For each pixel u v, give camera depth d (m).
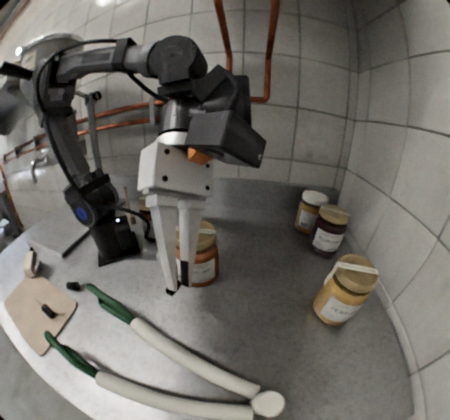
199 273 0.264
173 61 0.143
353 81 0.328
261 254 0.362
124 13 0.262
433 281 0.131
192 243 0.204
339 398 0.107
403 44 0.114
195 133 0.140
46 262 0.273
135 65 0.153
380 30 0.150
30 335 0.119
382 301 0.242
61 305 0.195
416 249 0.184
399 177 0.237
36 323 0.143
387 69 0.196
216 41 0.333
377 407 0.071
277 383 0.144
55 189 0.658
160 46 0.132
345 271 0.191
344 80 0.334
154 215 0.175
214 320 0.230
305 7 0.232
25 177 0.660
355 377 0.126
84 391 0.094
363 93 0.315
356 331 0.190
